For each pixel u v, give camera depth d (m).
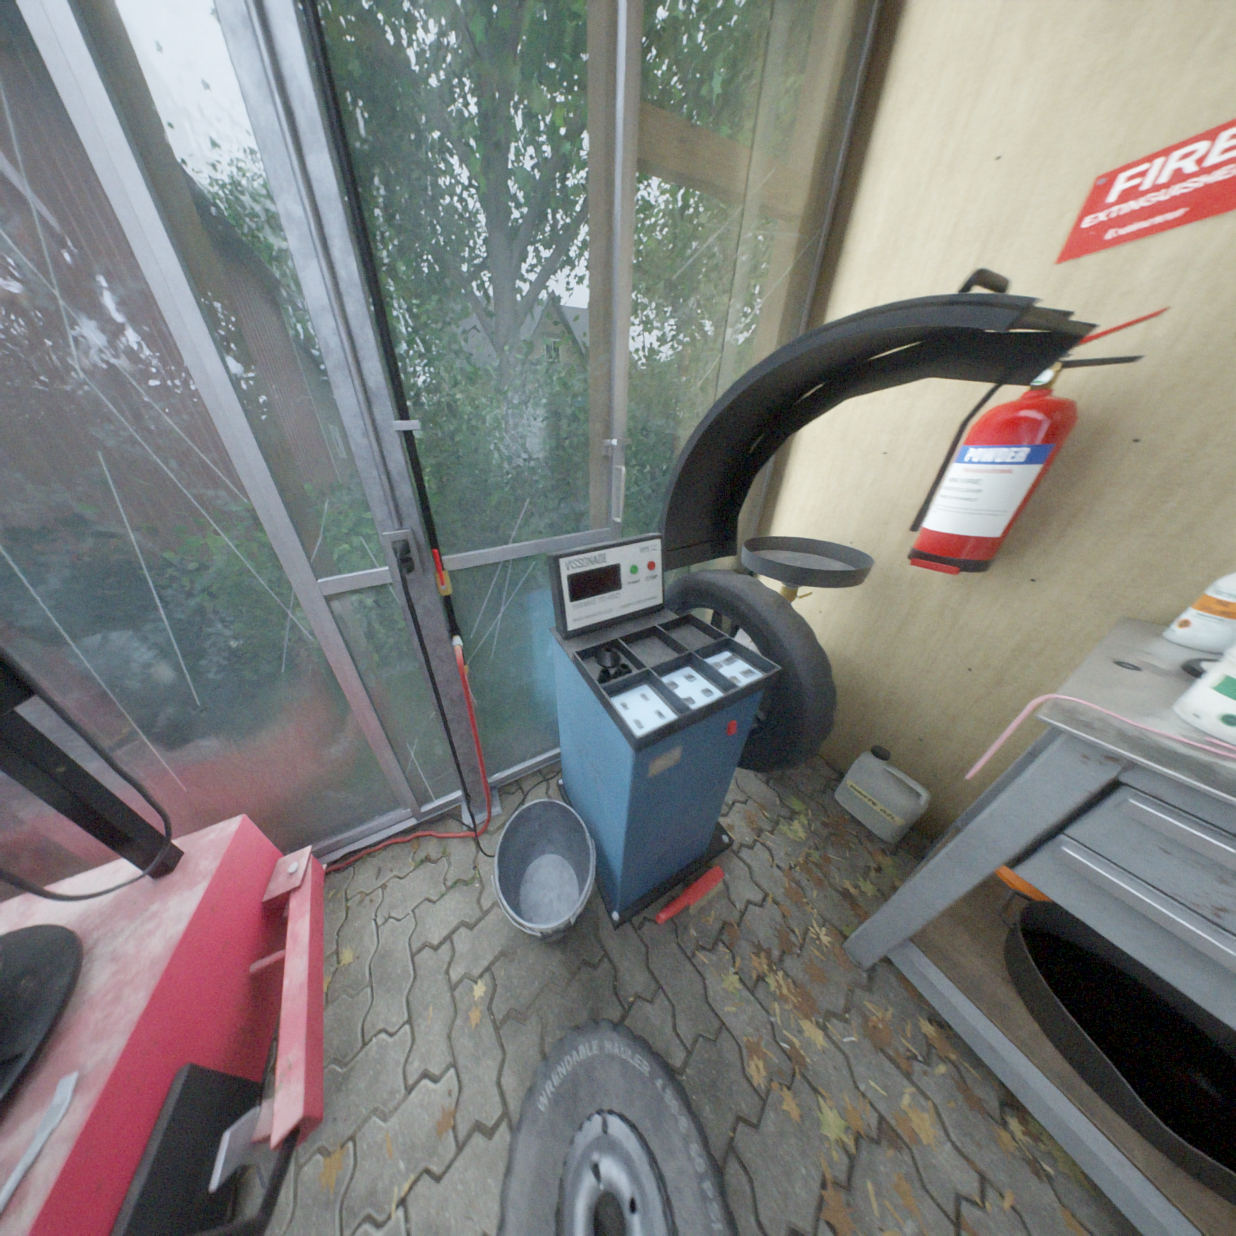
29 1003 0.467
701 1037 0.695
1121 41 0.514
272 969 0.738
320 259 0.451
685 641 0.792
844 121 0.831
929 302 0.377
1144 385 0.559
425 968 0.817
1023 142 0.617
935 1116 0.588
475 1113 0.626
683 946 0.828
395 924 0.900
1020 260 0.650
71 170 1.761
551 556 0.777
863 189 0.845
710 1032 0.698
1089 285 0.587
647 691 0.639
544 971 0.801
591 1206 0.508
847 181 0.870
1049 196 0.605
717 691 0.626
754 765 0.813
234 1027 0.617
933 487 0.775
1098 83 0.539
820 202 0.915
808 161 0.880
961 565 0.730
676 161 0.737
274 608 1.728
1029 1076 0.521
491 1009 0.752
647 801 0.647
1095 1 0.525
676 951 0.819
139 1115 0.448
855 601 1.071
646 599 0.901
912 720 0.986
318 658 2.009
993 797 0.794
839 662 1.158
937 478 0.766
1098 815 0.407
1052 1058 0.534
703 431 0.739
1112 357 0.538
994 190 0.660
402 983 0.794
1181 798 0.351
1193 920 0.353
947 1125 0.580
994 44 0.621
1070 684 0.466
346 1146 0.597
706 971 0.783
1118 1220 0.493
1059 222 0.601
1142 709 0.416
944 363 0.537
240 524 1.591
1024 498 0.648
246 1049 0.630
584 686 0.726
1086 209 0.572
